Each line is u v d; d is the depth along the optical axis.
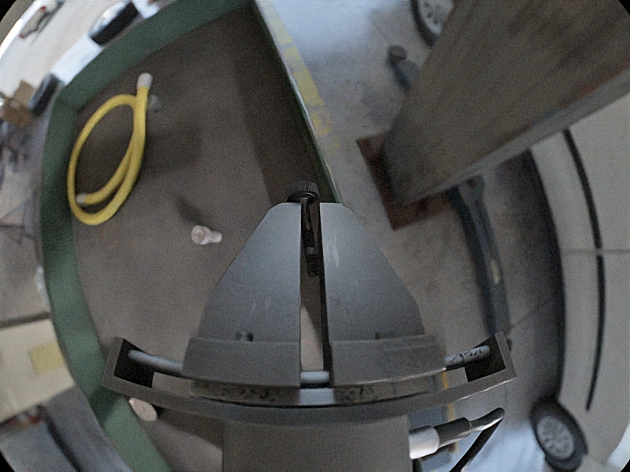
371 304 0.079
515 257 1.084
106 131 0.284
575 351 0.657
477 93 0.353
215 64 0.280
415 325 0.074
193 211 0.268
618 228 0.390
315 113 1.162
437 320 1.087
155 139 0.277
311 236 0.114
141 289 0.266
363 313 0.077
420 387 0.059
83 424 1.113
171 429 0.254
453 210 1.113
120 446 0.190
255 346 0.061
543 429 0.807
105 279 0.269
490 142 0.383
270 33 0.194
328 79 1.172
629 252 0.341
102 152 0.281
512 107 0.284
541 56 0.169
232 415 0.050
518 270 1.079
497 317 0.951
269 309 0.076
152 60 0.288
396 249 1.114
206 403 0.051
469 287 1.089
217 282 0.263
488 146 0.395
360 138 1.132
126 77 0.290
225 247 0.265
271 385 0.053
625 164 0.298
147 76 0.233
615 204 0.389
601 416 0.330
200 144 0.273
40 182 0.204
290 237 0.099
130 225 0.271
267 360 0.058
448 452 0.872
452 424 0.055
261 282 0.083
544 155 0.726
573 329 0.691
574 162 0.553
